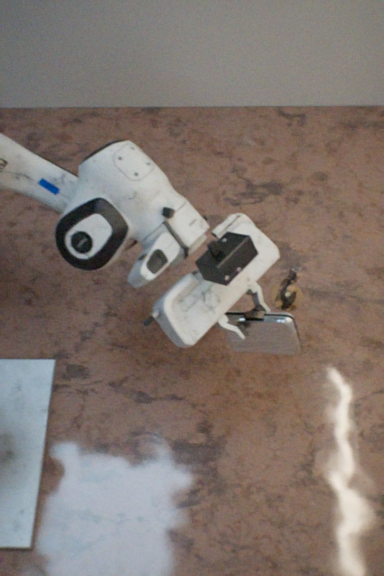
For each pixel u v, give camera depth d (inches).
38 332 48.83
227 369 46.93
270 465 43.51
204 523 41.85
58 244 36.96
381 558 40.52
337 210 53.38
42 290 50.58
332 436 44.33
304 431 44.56
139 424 45.16
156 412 45.54
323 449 43.92
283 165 55.83
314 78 56.39
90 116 59.26
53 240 52.81
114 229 35.60
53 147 57.61
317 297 49.54
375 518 41.68
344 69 55.51
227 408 45.52
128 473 43.55
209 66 55.58
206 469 43.52
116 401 46.02
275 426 44.79
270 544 41.12
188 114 59.01
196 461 43.79
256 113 58.81
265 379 46.47
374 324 48.30
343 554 40.70
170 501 42.58
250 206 53.84
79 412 45.71
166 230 35.56
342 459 43.56
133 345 48.08
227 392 46.09
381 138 56.94
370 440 44.12
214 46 53.86
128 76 56.69
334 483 42.82
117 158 35.18
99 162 35.25
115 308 49.62
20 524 41.63
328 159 55.99
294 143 56.97
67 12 51.50
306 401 45.59
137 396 46.15
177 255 35.83
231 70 55.88
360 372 46.50
